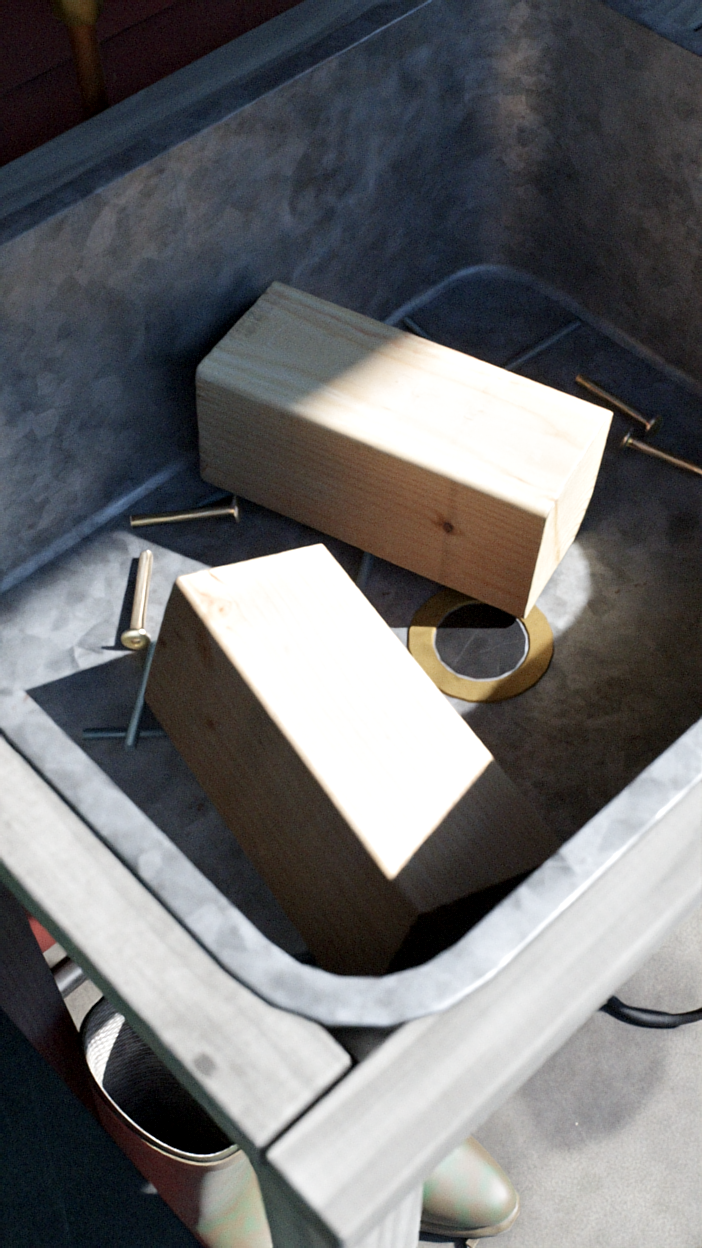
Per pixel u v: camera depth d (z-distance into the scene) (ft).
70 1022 3.683
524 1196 4.374
